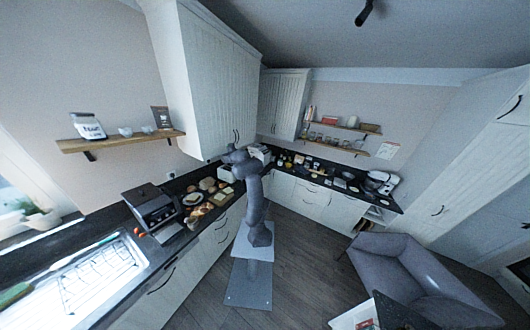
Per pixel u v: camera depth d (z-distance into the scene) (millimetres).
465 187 1096
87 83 628
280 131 2056
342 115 1833
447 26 727
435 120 1391
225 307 1157
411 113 1467
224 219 1269
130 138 736
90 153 705
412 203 1349
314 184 1881
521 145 870
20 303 533
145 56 784
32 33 479
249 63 1177
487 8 584
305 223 2164
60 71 555
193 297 1191
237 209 1465
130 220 957
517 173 925
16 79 479
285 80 1713
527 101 796
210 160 1563
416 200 1320
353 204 1695
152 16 700
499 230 1466
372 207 1855
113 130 761
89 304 559
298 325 1105
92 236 807
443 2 591
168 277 832
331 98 1819
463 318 773
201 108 893
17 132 511
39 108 538
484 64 1055
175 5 598
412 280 1132
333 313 1197
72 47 562
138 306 695
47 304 542
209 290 1252
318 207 2007
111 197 846
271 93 1883
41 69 516
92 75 634
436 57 1067
